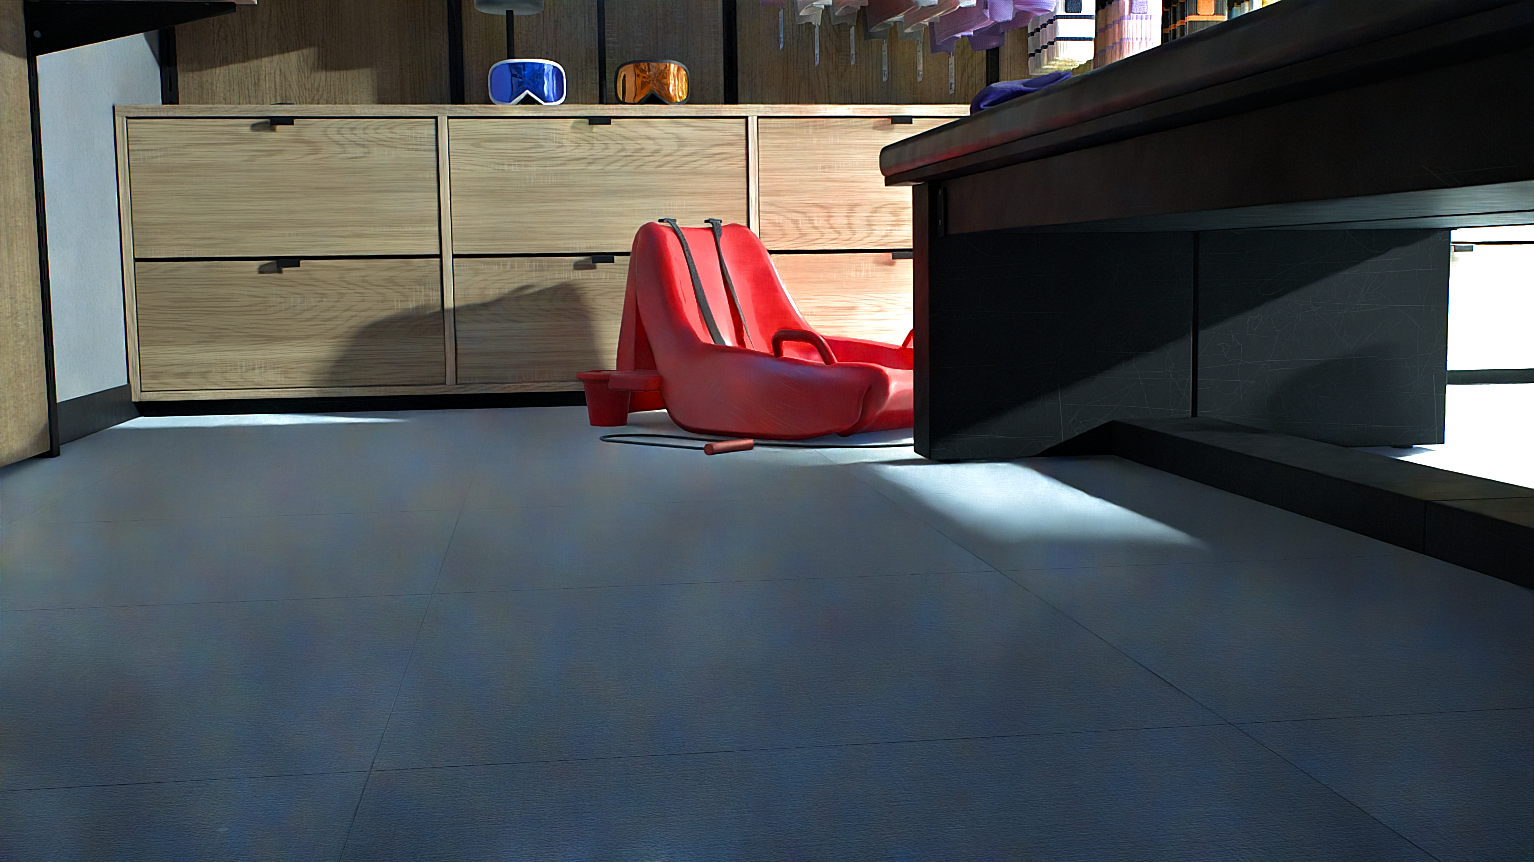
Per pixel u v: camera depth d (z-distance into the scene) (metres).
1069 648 1.159
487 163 3.183
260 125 3.117
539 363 3.235
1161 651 1.146
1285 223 1.875
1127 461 2.250
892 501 1.901
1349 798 0.827
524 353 3.229
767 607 1.314
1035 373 2.234
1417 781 0.853
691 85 3.627
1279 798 0.829
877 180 3.293
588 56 3.589
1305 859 0.744
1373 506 1.545
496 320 3.215
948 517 1.771
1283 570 1.440
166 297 3.124
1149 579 1.408
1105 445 2.259
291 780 0.881
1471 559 1.383
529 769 0.894
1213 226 1.979
